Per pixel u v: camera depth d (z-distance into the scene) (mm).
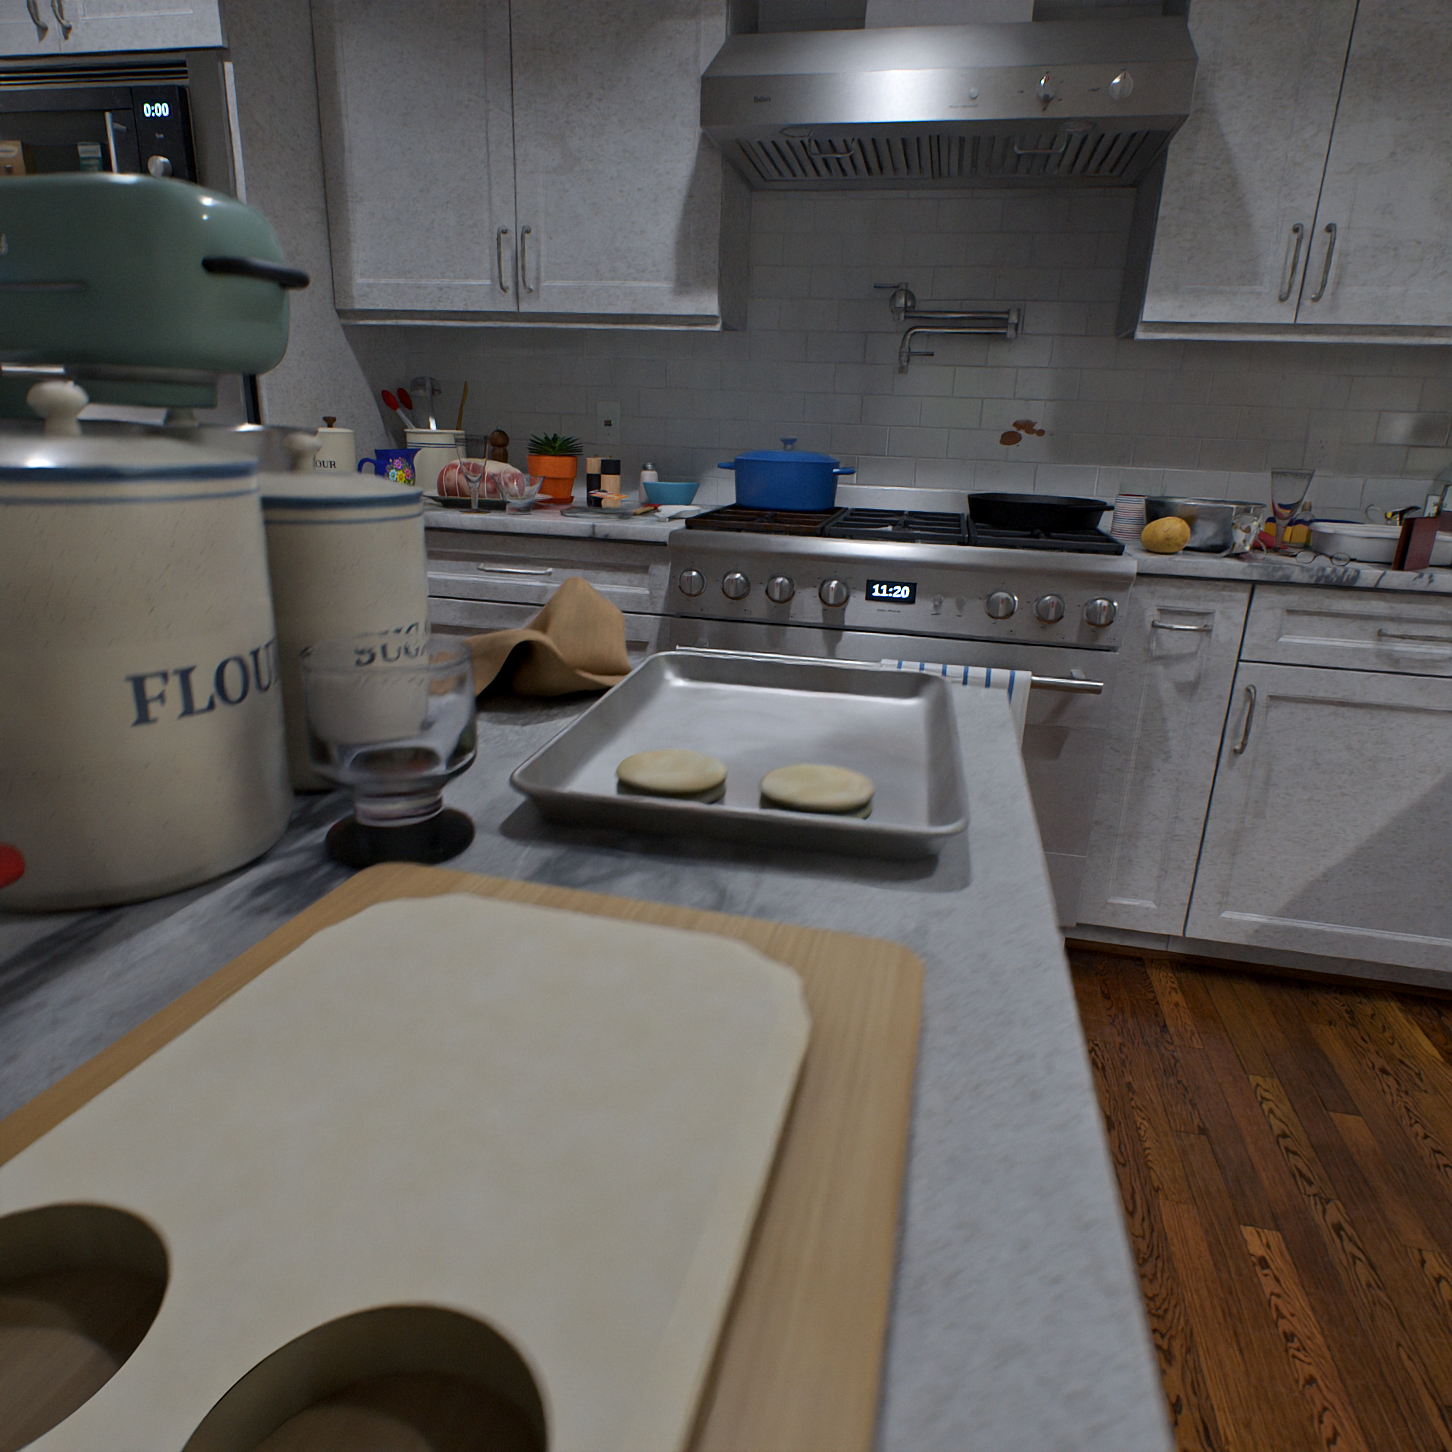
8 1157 254
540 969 317
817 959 364
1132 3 2105
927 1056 336
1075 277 2279
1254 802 1937
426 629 580
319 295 2310
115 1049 298
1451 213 1834
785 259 2406
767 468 2233
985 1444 207
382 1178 228
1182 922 2032
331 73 2210
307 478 517
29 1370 199
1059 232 2260
